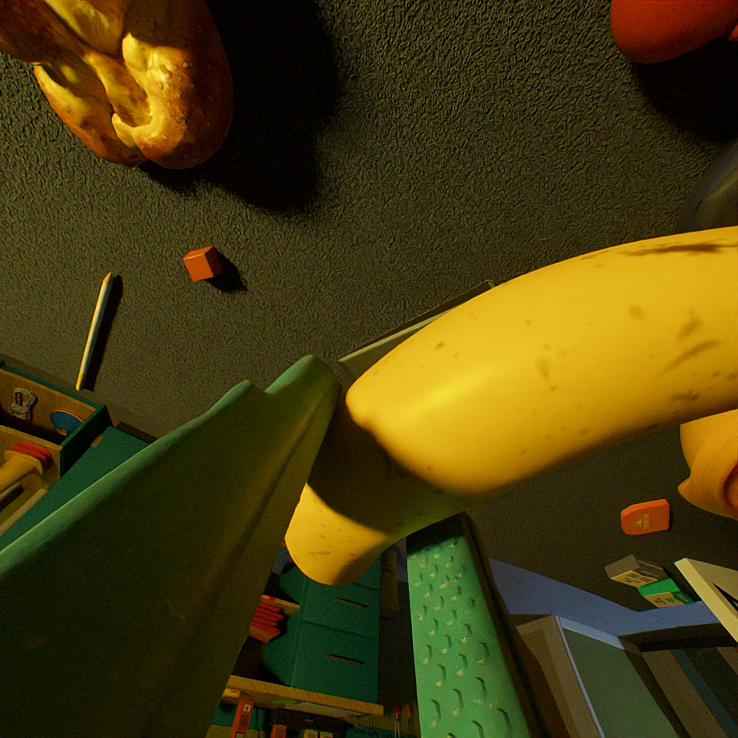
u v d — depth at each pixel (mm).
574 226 262
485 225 269
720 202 227
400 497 53
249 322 338
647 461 425
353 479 55
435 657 53
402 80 214
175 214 277
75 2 170
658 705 2832
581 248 272
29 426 1635
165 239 291
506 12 193
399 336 319
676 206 247
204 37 182
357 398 59
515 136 229
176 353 367
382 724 1653
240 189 263
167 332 351
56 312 344
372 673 1395
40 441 1291
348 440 56
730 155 221
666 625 2829
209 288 318
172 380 391
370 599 1643
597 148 229
